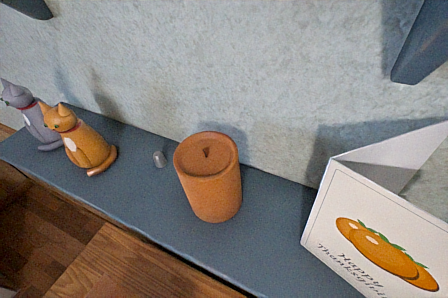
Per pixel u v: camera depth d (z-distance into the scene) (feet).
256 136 1.032
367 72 0.645
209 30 0.772
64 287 2.943
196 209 0.967
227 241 0.963
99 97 1.418
